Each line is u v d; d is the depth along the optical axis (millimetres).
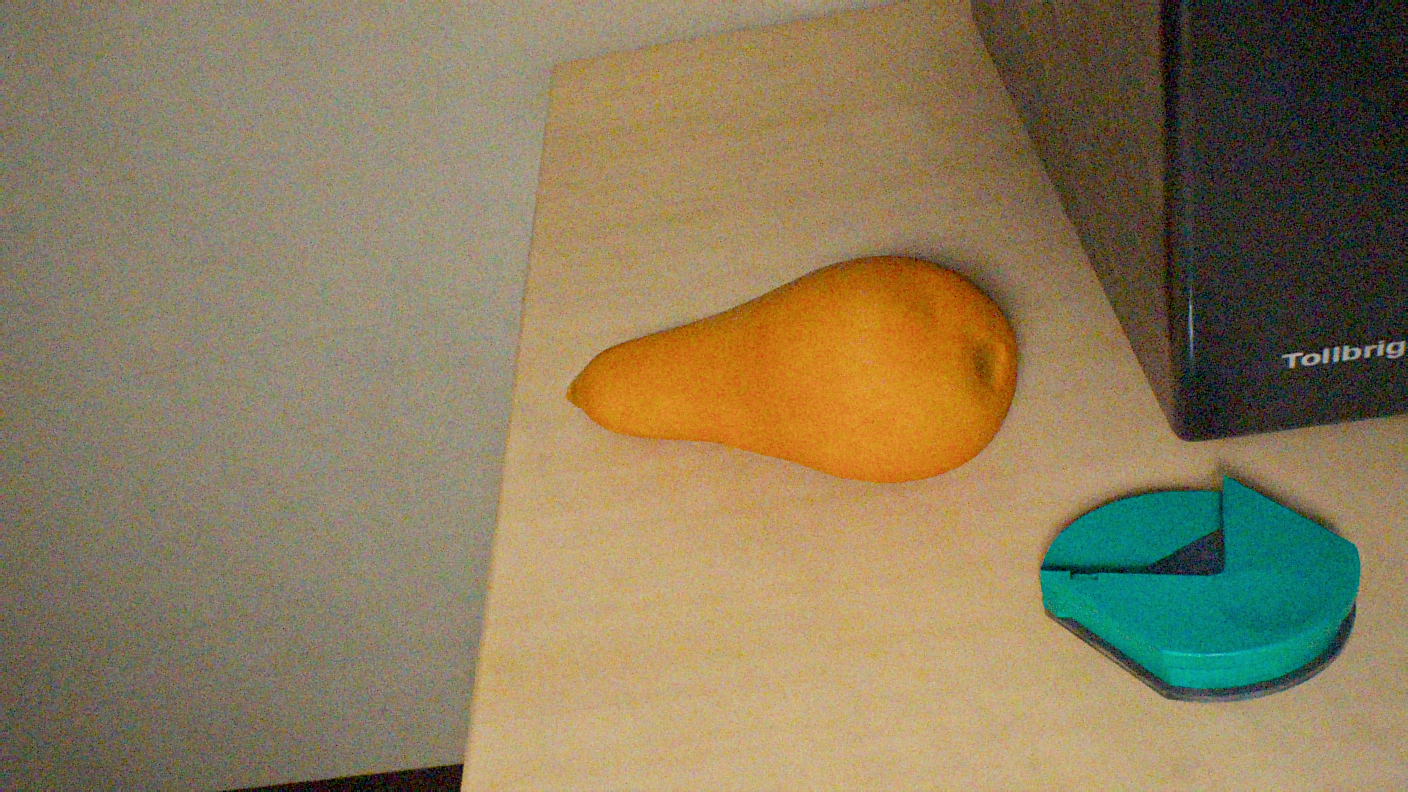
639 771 319
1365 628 313
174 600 946
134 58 652
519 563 383
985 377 353
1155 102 297
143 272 743
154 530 893
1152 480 362
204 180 702
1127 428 380
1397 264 320
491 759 330
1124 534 334
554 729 334
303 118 677
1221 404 351
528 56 655
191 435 832
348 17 639
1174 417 359
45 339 776
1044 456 377
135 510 879
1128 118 327
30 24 639
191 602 947
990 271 451
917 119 542
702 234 504
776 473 392
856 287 347
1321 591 299
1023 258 453
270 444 839
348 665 1003
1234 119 291
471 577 933
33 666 998
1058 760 301
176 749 1079
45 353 784
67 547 904
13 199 708
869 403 338
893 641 336
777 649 341
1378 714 295
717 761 318
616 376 396
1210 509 335
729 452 404
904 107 552
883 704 321
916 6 626
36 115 674
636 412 394
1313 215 310
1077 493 364
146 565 918
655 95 604
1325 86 286
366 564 921
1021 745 306
